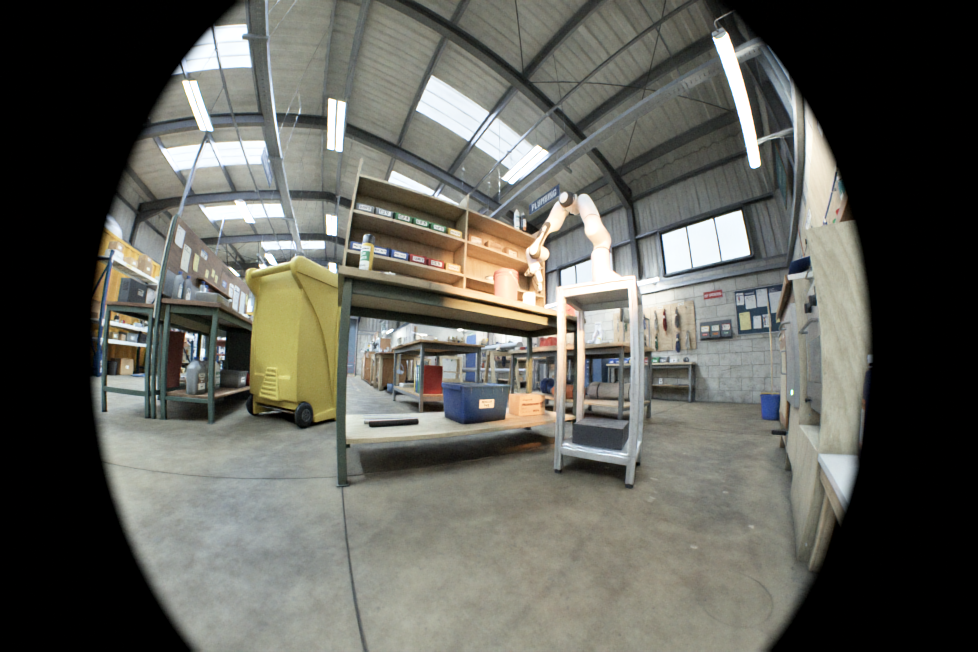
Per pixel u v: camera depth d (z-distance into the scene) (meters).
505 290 1.610
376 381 6.403
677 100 3.337
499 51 3.492
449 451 1.670
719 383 3.862
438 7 2.768
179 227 1.279
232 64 2.543
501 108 4.535
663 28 2.257
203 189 5.290
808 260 0.597
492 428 1.476
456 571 0.594
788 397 0.815
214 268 2.057
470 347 3.204
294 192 7.113
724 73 2.367
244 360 2.702
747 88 1.990
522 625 0.422
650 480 1.111
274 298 1.943
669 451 1.520
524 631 0.406
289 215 3.824
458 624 0.424
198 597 0.267
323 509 0.800
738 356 3.561
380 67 3.882
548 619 0.432
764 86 1.329
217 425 1.448
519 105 4.557
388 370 5.818
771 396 1.939
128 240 3.640
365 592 0.477
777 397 1.886
